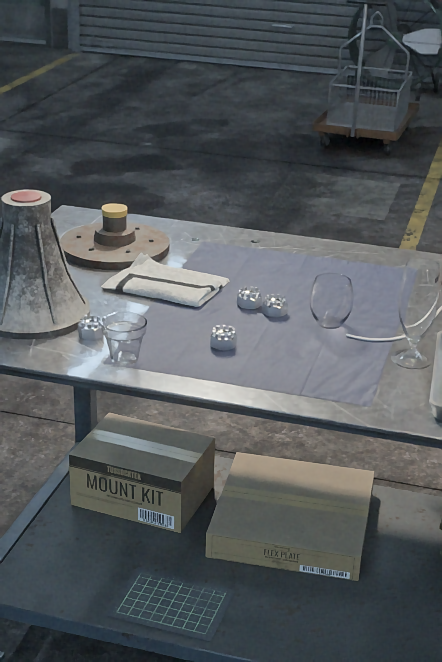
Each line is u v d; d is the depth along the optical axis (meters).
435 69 7.843
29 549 2.550
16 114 6.811
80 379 1.985
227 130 6.626
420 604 2.416
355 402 1.930
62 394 3.654
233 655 2.254
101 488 2.655
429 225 5.232
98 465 2.628
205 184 5.687
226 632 2.316
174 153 6.165
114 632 2.320
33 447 3.353
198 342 2.124
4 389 3.673
